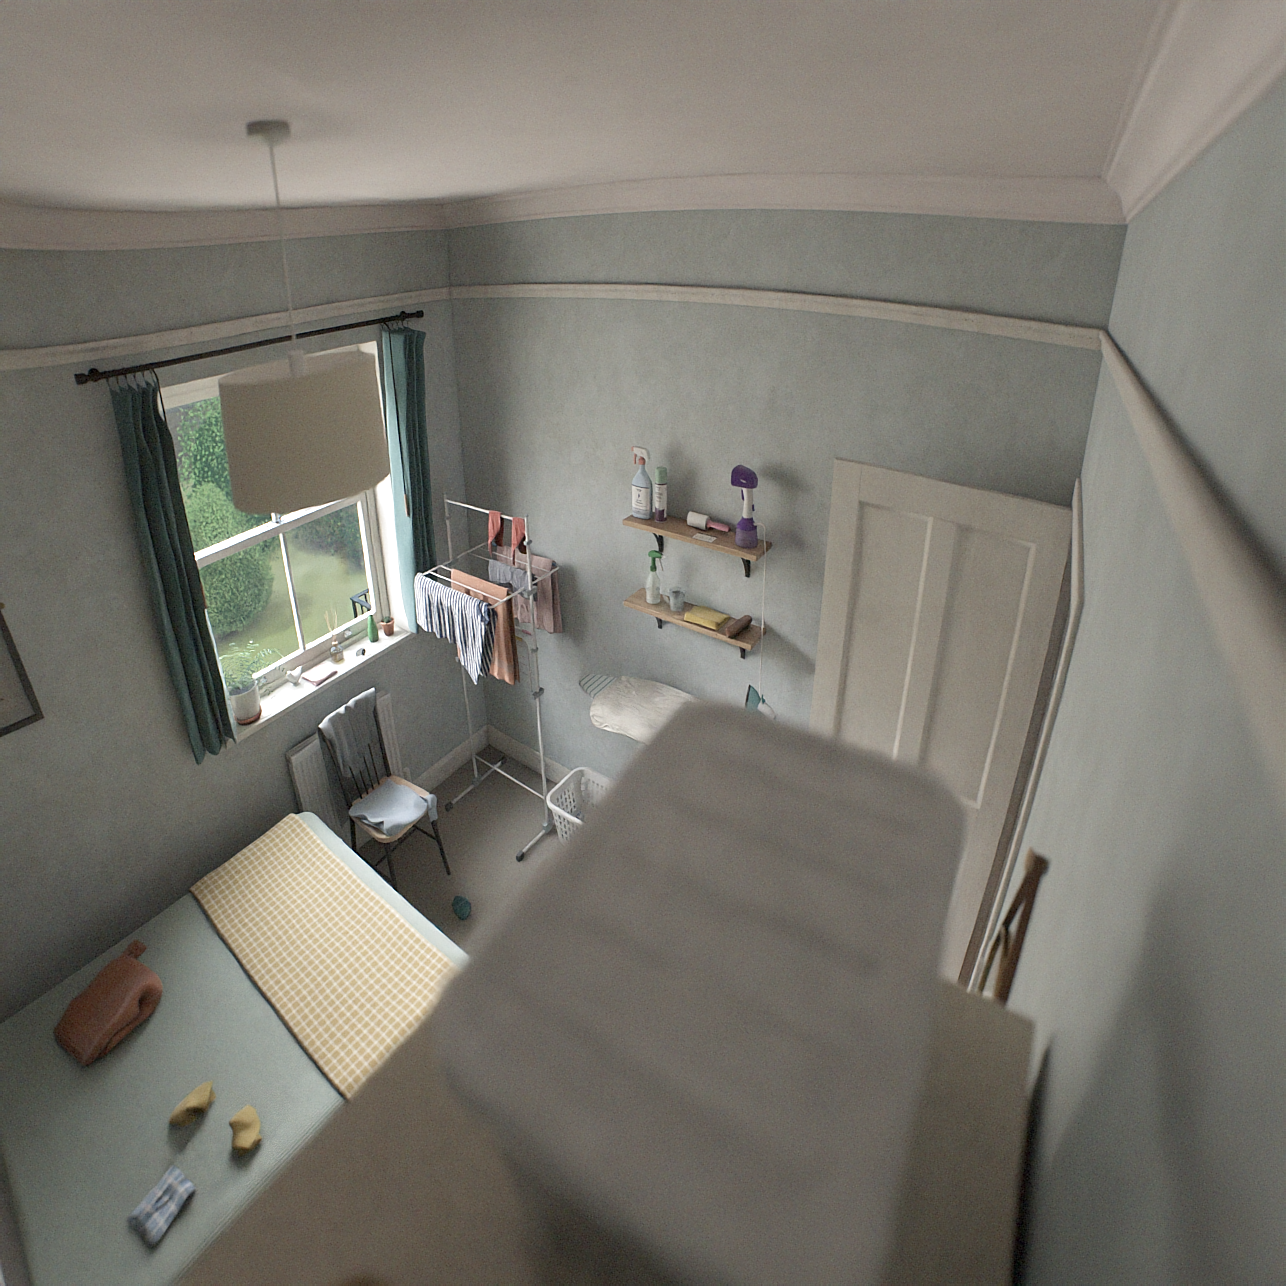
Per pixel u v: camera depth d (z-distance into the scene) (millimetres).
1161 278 960
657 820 527
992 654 2291
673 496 3163
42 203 1913
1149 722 534
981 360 2181
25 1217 1713
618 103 1250
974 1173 517
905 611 2442
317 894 2730
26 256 2022
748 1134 324
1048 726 1390
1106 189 1758
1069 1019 559
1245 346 470
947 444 2345
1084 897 635
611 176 2526
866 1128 322
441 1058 359
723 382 2827
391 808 3391
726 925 442
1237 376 474
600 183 2755
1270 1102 236
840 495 2443
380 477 1426
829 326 2479
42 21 693
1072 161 1559
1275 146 521
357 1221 497
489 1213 508
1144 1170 321
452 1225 499
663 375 2993
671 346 2923
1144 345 1020
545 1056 365
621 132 1572
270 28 719
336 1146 546
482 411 3763
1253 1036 254
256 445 1243
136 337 2322
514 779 4047
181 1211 1714
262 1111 1961
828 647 2664
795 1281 265
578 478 3482
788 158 1950
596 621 3715
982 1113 559
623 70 1010
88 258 2158
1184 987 328
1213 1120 269
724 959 420
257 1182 1773
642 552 3376
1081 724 958
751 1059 362
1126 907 472
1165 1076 323
